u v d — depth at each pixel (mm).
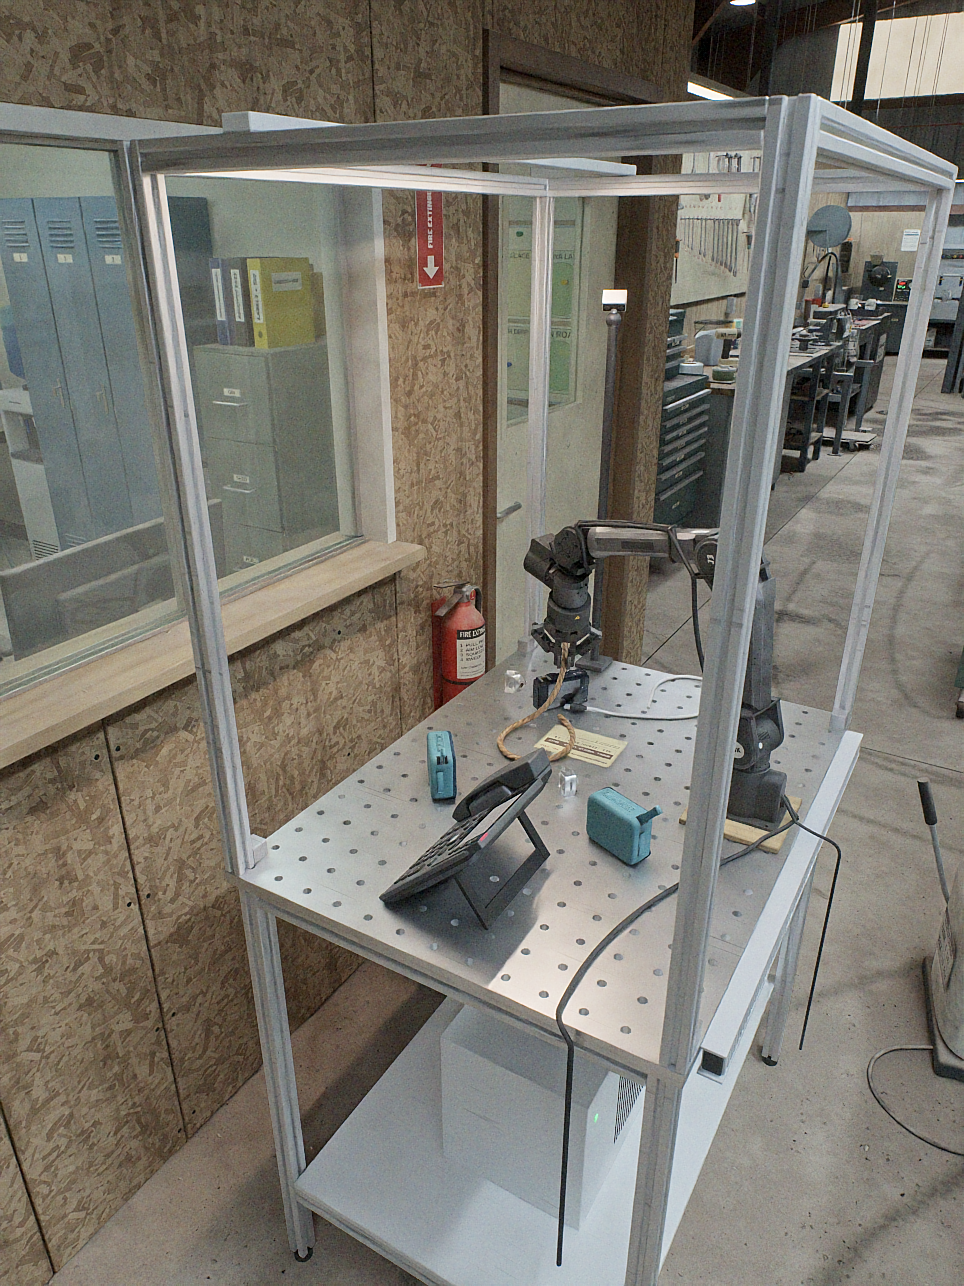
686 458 5009
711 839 850
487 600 2450
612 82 2415
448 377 2079
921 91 12724
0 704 1329
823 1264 1656
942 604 4559
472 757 1570
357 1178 1565
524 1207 1518
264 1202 1763
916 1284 1625
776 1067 2045
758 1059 2065
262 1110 1947
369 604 2008
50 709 1315
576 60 2234
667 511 4915
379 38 1652
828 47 13068
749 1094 1981
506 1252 1452
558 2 2131
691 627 4299
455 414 2137
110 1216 1722
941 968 2089
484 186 1431
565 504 2974
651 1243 1126
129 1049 1668
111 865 1535
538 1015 1063
